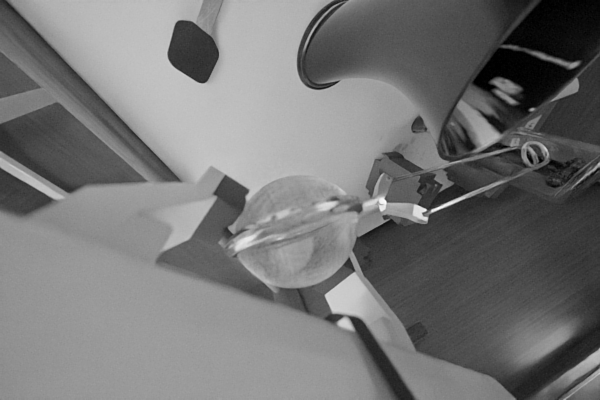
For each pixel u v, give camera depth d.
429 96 0.063
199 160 0.166
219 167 0.176
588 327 0.228
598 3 0.065
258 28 0.130
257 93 0.152
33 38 0.095
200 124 0.150
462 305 0.274
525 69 0.078
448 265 0.313
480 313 0.263
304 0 0.130
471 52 0.050
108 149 0.801
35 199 0.748
